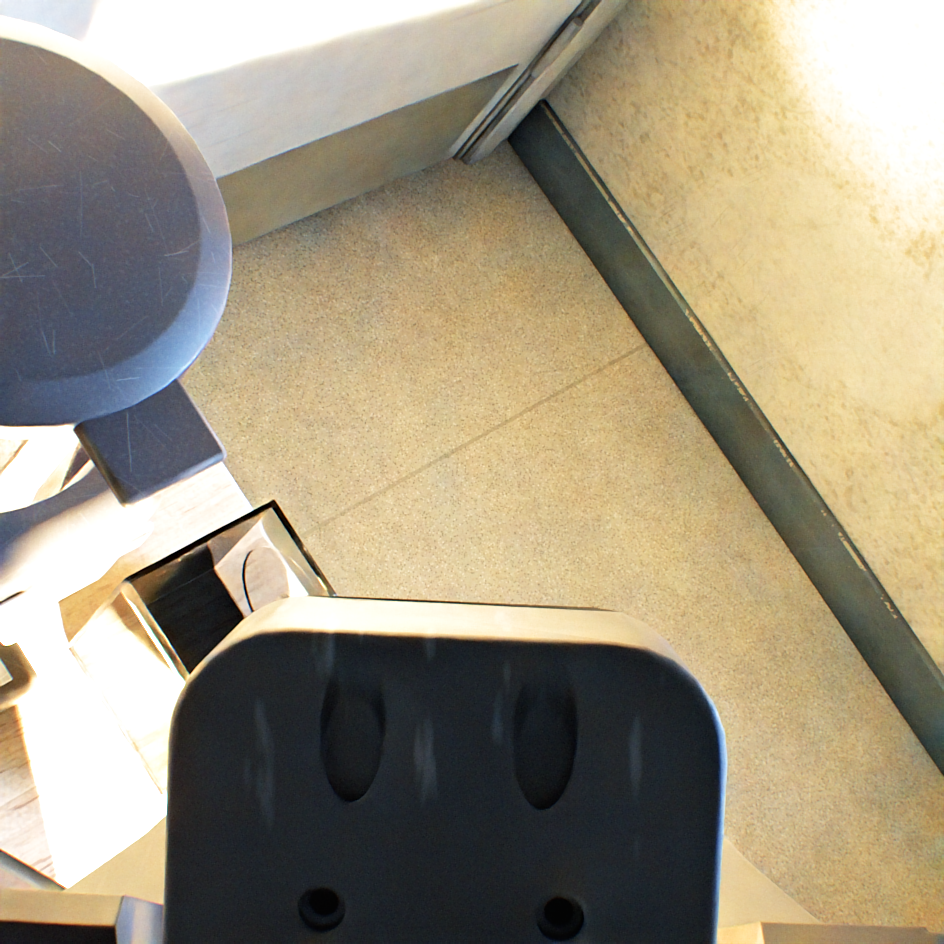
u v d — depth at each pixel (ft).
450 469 6.529
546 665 0.477
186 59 4.677
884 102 6.011
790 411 6.903
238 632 0.493
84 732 2.371
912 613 6.882
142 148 1.499
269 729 0.476
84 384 1.385
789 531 7.110
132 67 4.516
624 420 7.030
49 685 2.374
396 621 0.500
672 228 6.947
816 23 6.074
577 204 7.199
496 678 0.476
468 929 0.480
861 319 6.469
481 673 0.476
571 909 0.493
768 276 6.700
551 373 6.948
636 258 7.089
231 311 6.352
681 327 7.070
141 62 4.522
